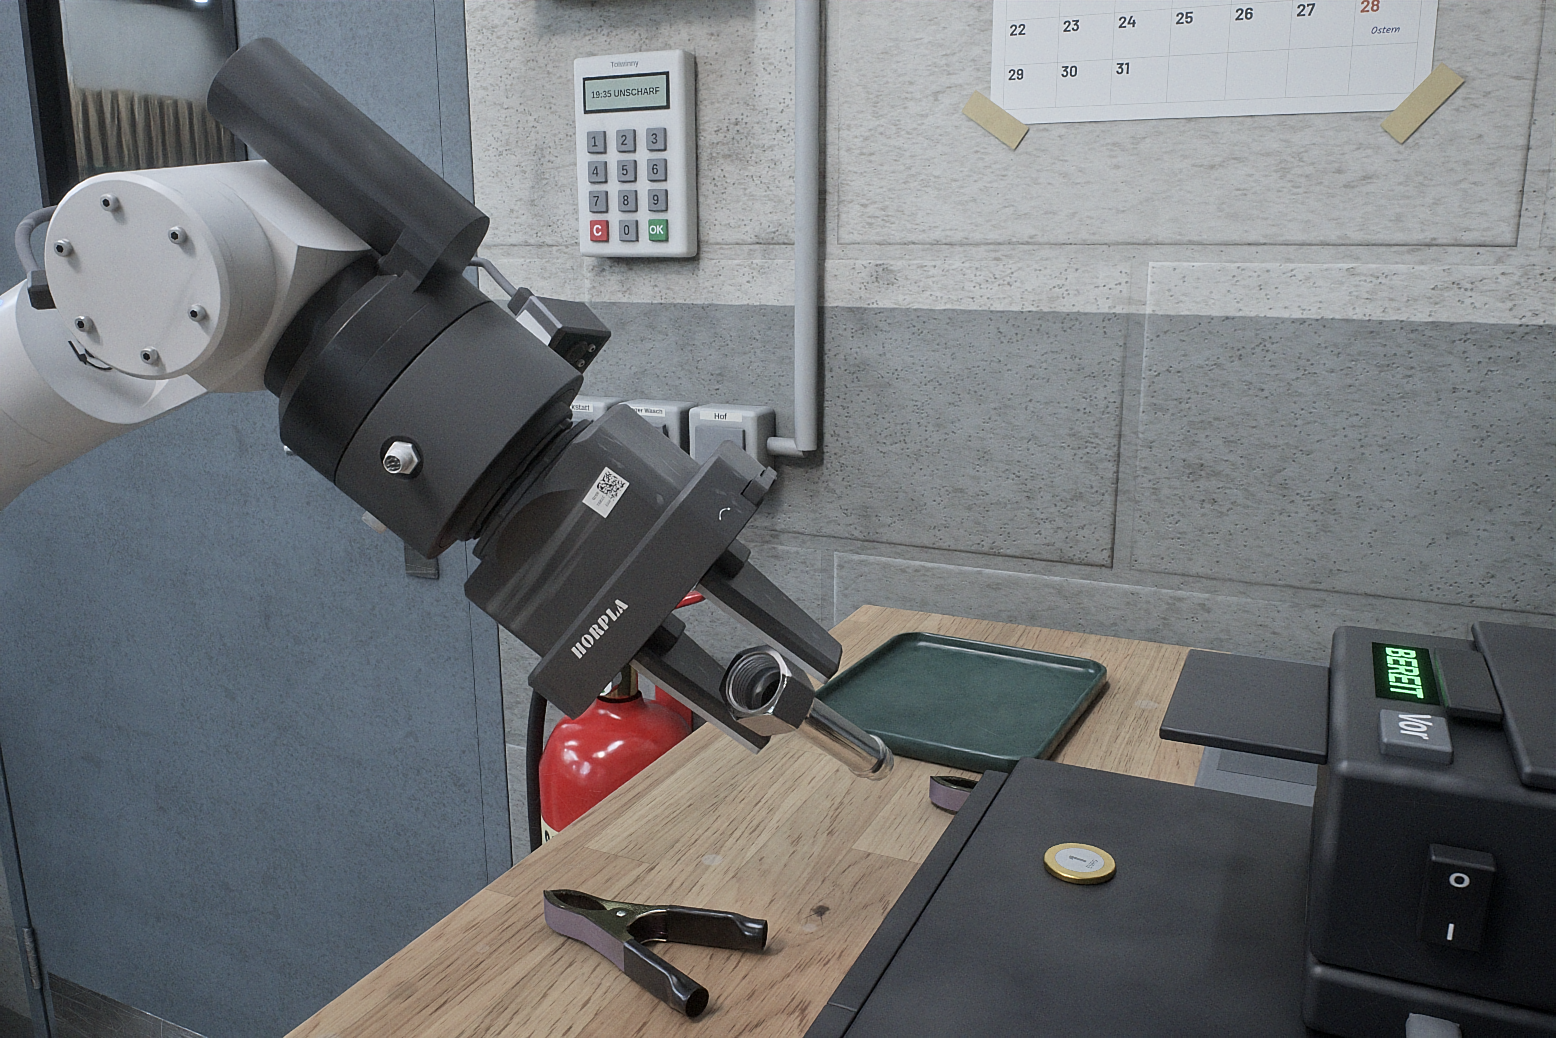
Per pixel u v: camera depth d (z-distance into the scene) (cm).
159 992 161.6
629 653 41.9
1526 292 77.4
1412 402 81.7
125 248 36.2
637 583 40.9
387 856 135.9
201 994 157.4
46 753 161.4
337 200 39.4
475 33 107.9
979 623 95.7
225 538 136.6
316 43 116.4
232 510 135.2
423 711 128.6
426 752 129.7
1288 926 35.1
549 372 41.0
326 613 132.0
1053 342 91.4
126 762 153.8
